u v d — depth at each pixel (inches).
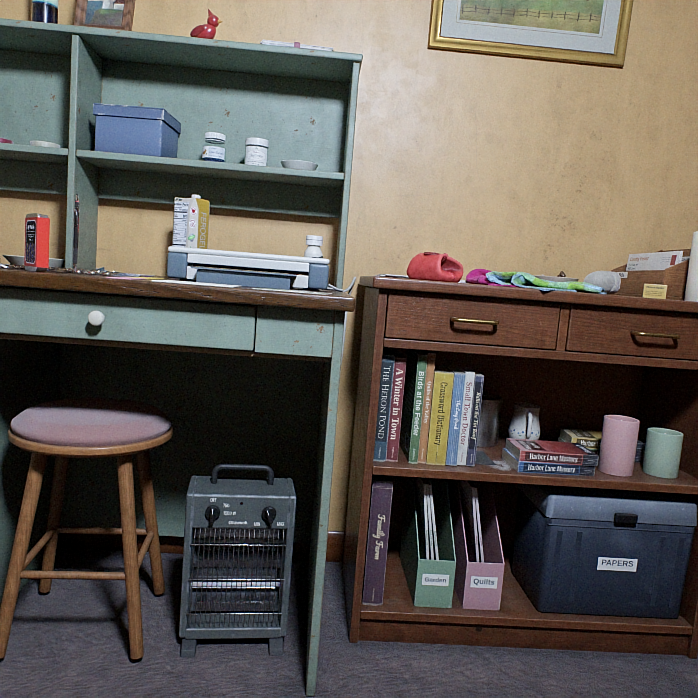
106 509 66.48
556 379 67.52
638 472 57.86
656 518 55.89
